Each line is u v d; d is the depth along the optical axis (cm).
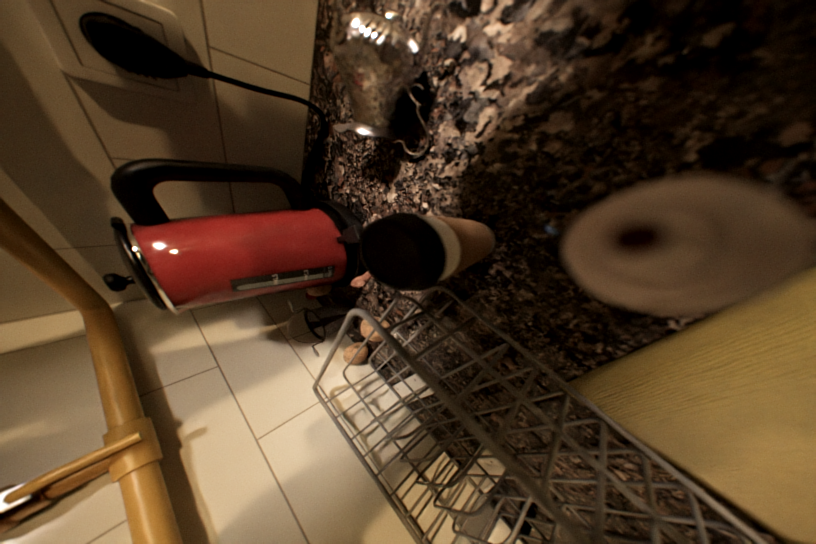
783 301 11.3
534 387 22.7
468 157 19.4
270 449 30.5
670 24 11.0
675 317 14.3
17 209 23.7
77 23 17.4
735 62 10.2
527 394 23.6
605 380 17.8
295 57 26.5
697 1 10.3
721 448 14.5
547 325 19.8
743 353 12.6
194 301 23.5
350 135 27.7
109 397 26.5
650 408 16.3
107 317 32.9
